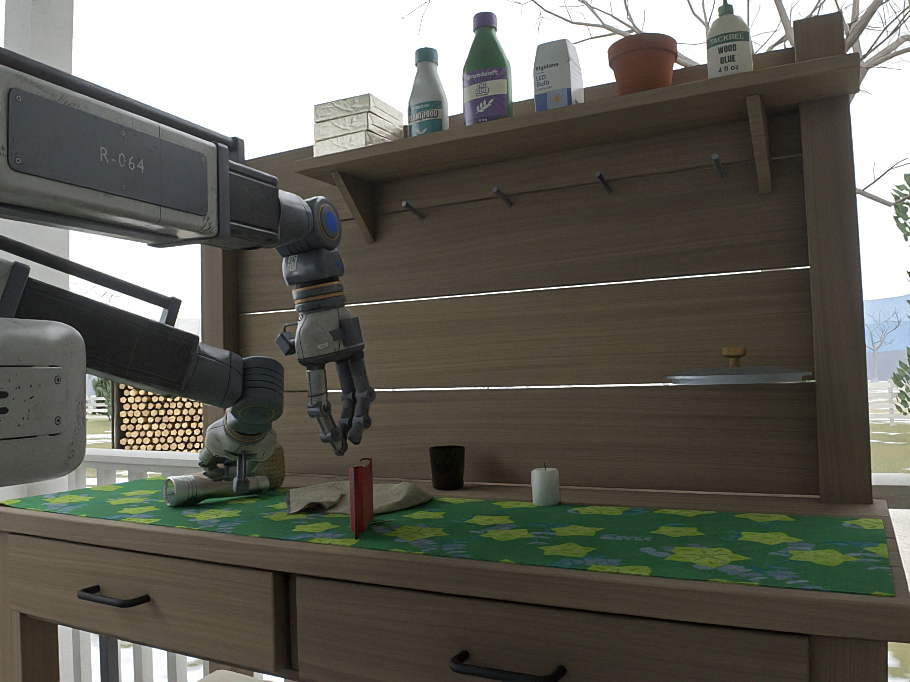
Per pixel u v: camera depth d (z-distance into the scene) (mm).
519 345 1241
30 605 1063
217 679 1357
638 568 687
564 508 1005
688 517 913
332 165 1258
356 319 859
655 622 645
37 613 1055
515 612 706
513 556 749
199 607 900
